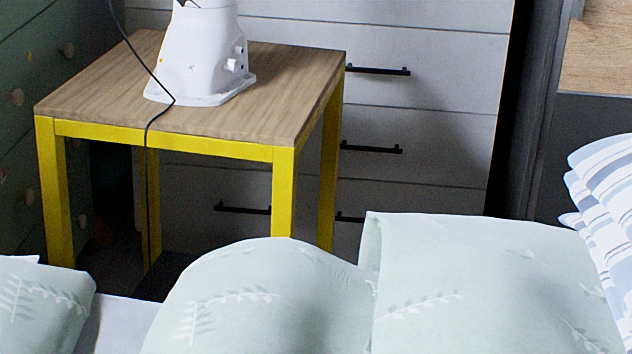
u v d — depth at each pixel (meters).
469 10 2.049
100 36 2.657
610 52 1.891
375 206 2.294
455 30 2.083
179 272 1.938
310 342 0.890
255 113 1.491
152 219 2.049
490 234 1.039
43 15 1.909
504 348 0.791
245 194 2.315
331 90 1.705
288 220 1.468
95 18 2.634
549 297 0.895
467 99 2.143
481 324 0.814
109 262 2.433
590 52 1.895
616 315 0.904
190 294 0.921
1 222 1.780
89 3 2.616
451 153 2.209
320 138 2.225
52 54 1.980
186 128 1.435
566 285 0.944
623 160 1.066
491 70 2.106
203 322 0.857
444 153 2.210
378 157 2.233
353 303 0.989
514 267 0.918
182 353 0.814
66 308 0.994
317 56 1.772
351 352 0.916
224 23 1.554
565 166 2.015
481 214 2.274
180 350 0.819
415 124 2.184
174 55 1.520
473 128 2.174
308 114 1.498
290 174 1.431
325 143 1.876
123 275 2.378
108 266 2.414
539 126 1.965
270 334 0.854
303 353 0.863
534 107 1.964
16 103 1.743
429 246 0.958
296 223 2.338
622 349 0.872
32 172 1.921
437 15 2.061
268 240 1.053
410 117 2.178
